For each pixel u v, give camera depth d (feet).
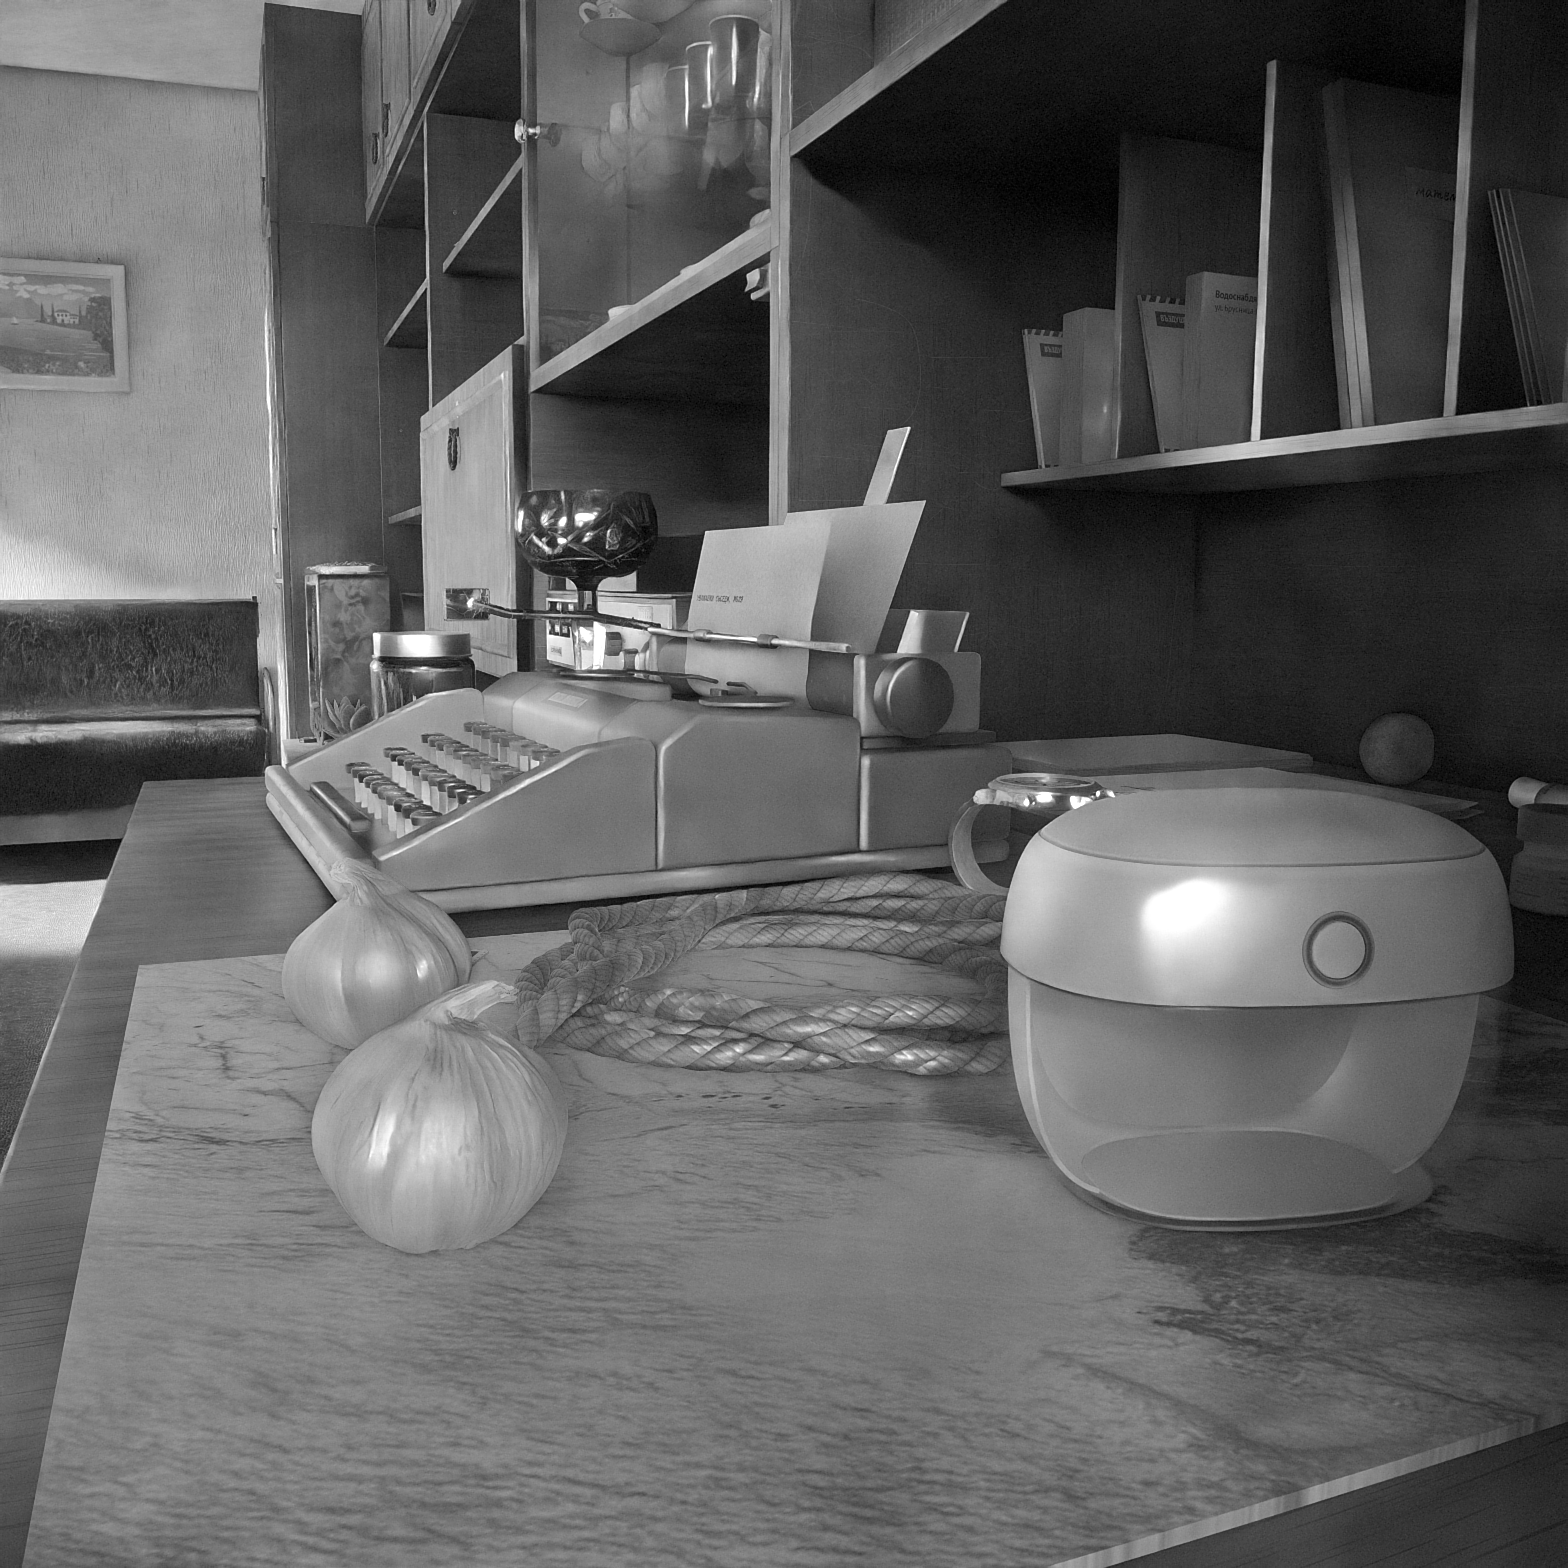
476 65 7.654
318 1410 0.704
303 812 2.027
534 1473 0.656
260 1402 0.709
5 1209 0.945
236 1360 0.748
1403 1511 0.642
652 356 5.023
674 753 1.815
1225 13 2.392
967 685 2.020
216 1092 1.144
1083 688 3.752
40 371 15.569
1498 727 2.932
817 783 1.911
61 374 15.651
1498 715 2.930
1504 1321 0.792
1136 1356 0.759
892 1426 0.695
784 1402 0.716
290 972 1.223
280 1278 0.838
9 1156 1.035
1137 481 3.346
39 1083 1.185
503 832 1.731
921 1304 0.815
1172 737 3.674
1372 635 3.248
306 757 2.494
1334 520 3.341
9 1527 0.623
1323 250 2.693
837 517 2.401
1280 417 2.709
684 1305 0.813
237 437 16.438
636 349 4.872
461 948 1.254
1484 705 2.963
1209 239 3.144
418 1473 0.654
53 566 15.908
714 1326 0.790
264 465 16.590
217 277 16.118
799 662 2.129
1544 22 2.225
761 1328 0.788
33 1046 8.764
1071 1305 0.814
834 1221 0.922
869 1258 0.871
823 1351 0.764
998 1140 1.058
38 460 15.701
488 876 1.730
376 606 9.797
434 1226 0.825
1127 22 2.440
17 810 13.570
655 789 1.812
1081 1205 0.947
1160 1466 0.662
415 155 9.298
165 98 15.656
